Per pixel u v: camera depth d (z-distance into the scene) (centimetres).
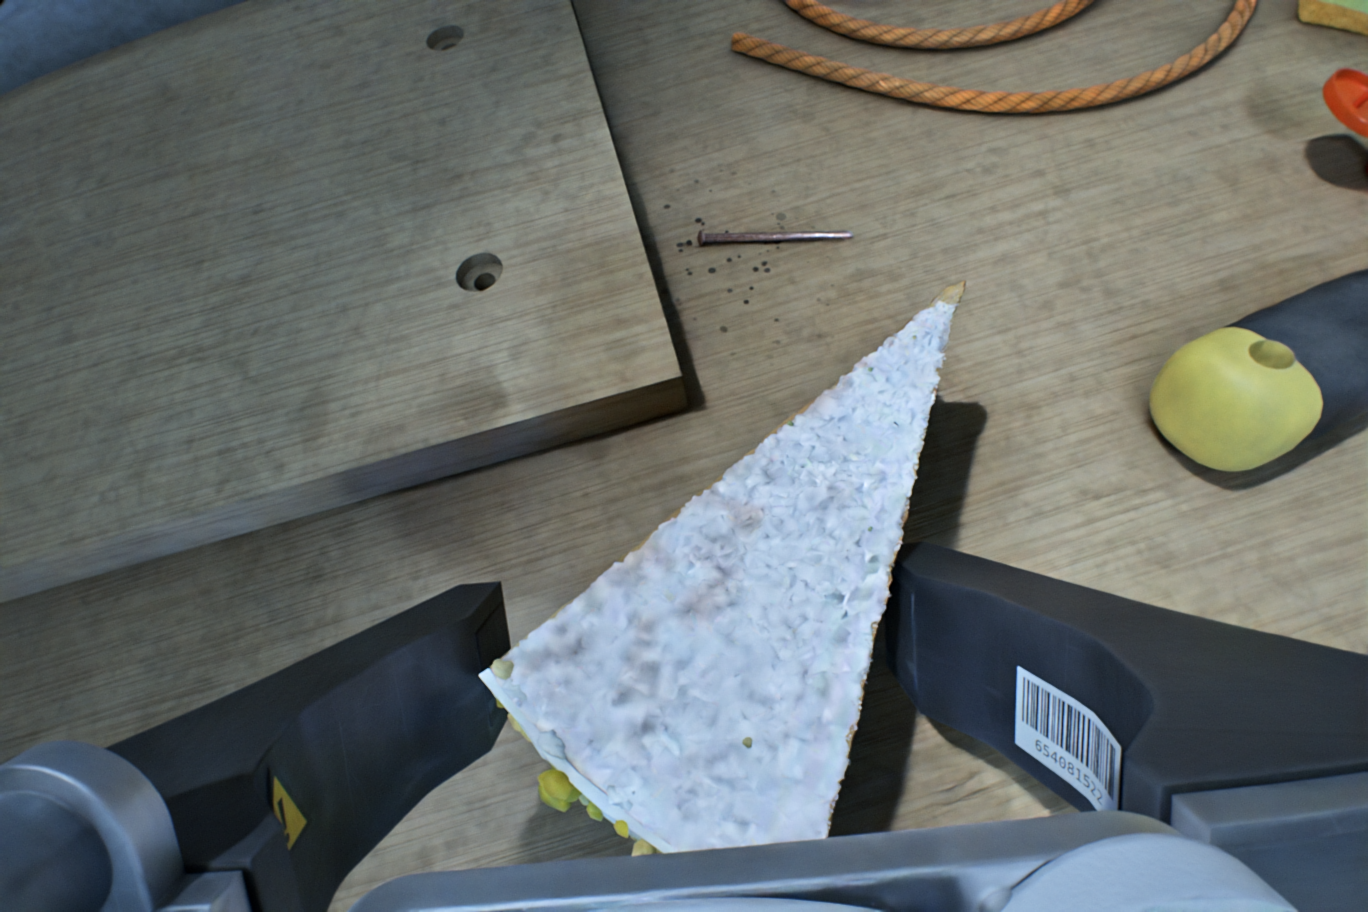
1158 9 23.4
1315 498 16.1
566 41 23.4
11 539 17.6
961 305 19.3
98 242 22.0
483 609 11.8
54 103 25.8
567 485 18.4
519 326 18.5
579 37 23.4
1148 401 17.5
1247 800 5.0
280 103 23.9
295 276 20.3
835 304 19.8
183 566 18.8
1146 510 16.4
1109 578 15.9
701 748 10.3
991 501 16.9
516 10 24.5
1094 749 8.0
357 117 23.0
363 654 9.7
